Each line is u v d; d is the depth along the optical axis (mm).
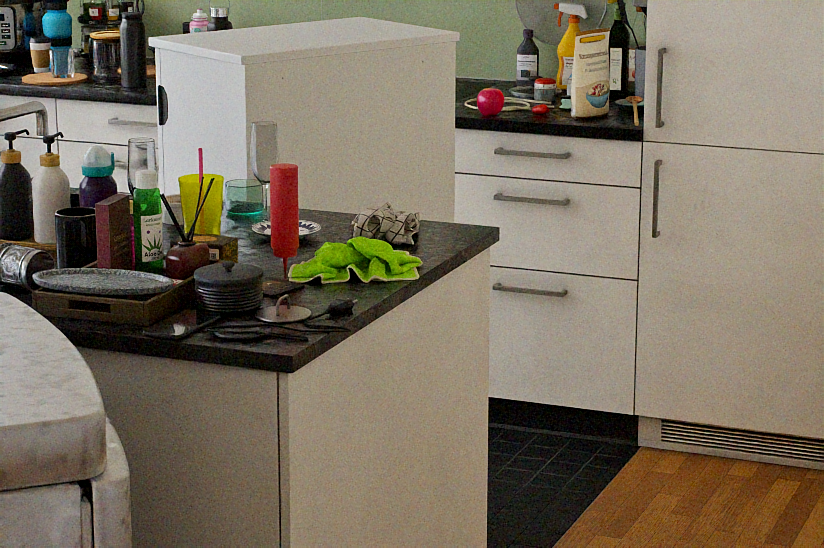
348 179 4527
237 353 3250
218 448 3326
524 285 5441
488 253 4103
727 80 5092
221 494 3345
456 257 3884
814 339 5165
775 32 5017
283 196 3670
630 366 5378
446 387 3946
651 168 5225
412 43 4566
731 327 5243
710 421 5328
